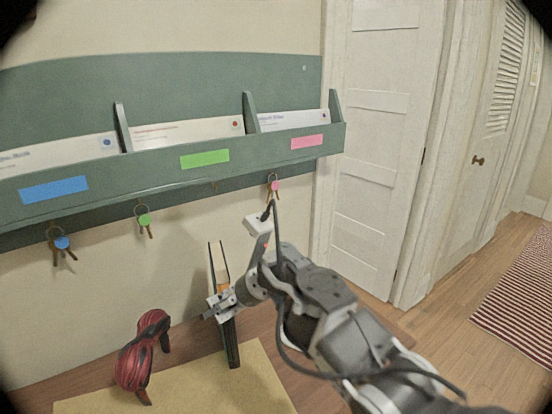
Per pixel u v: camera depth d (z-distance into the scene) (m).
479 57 1.202
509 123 1.798
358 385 0.285
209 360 0.624
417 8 1.172
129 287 0.635
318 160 0.811
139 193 0.497
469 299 1.885
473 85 1.258
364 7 1.373
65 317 0.567
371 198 1.727
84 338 0.611
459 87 1.186
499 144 1.806
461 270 2.178
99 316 0.615
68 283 0.547
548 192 2.874
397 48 1.322
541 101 2.586
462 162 1.497
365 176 1.702
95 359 0.613
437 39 1.158
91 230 0.540
